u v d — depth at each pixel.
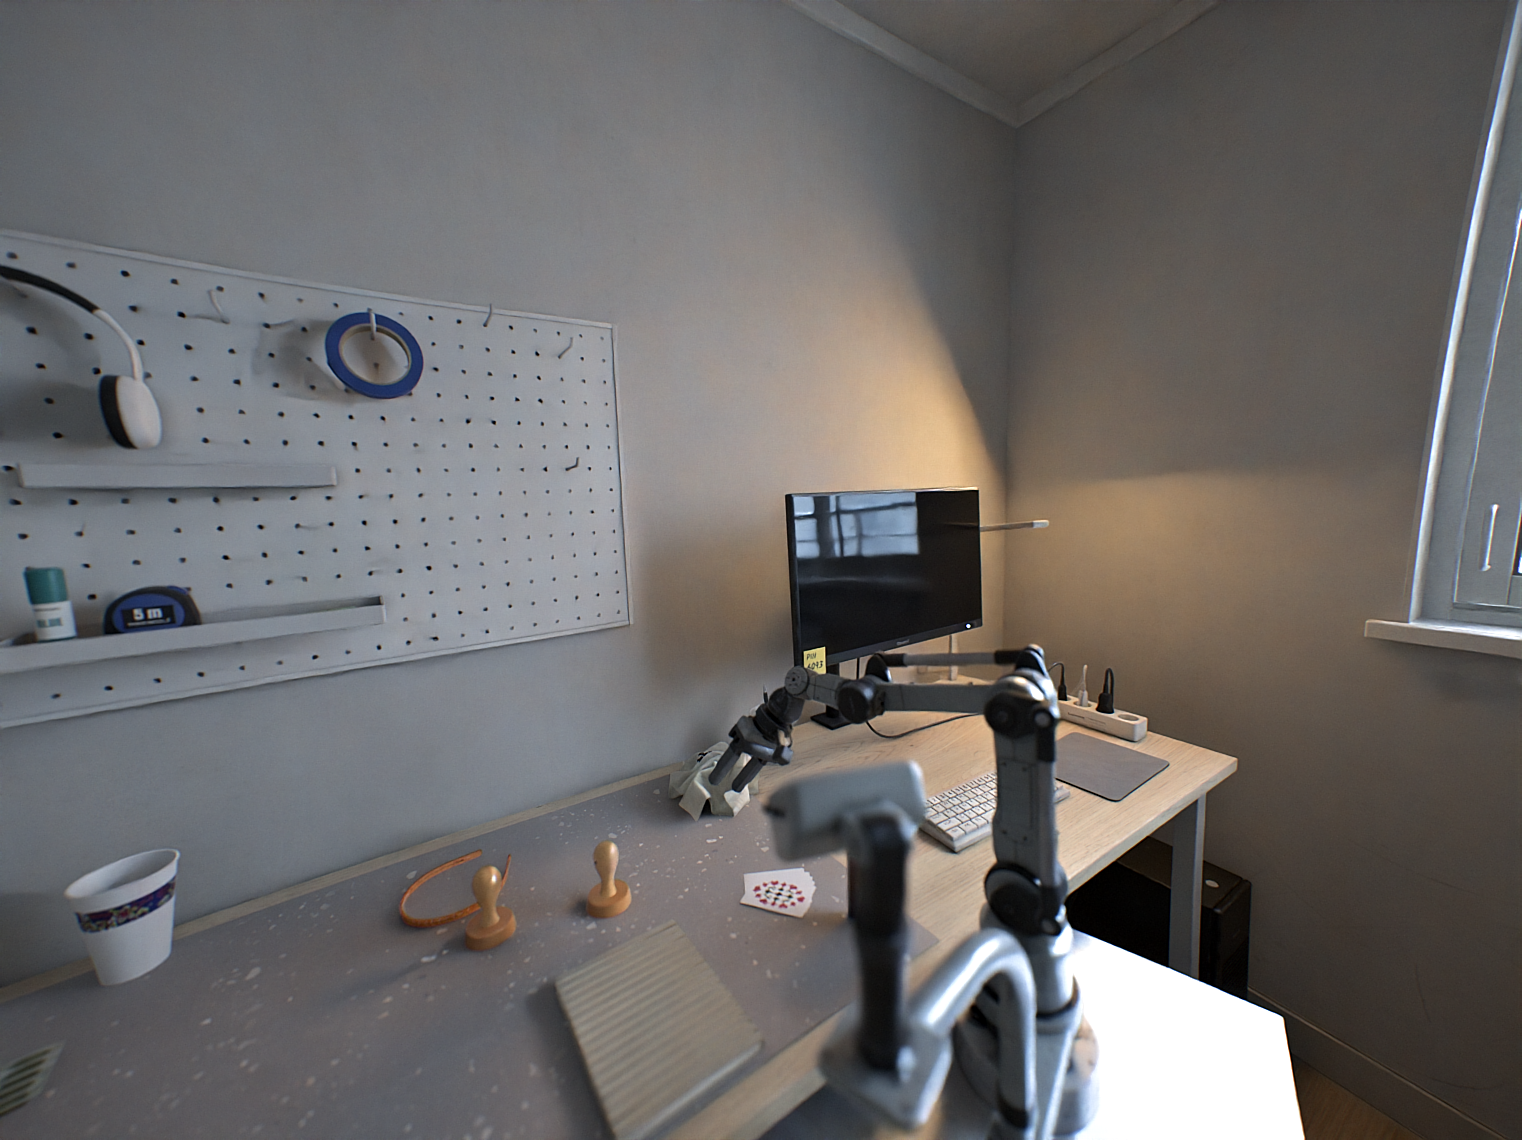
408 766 0.973
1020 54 1.470
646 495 1.164
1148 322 1.458
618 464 1.100
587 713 1.137
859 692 0.727
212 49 0.788
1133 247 1.471
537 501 1.025
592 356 1.055
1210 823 1.454
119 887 0.758
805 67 1.280
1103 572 1.603
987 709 0.596
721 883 0.842
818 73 1.301
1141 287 1.464
